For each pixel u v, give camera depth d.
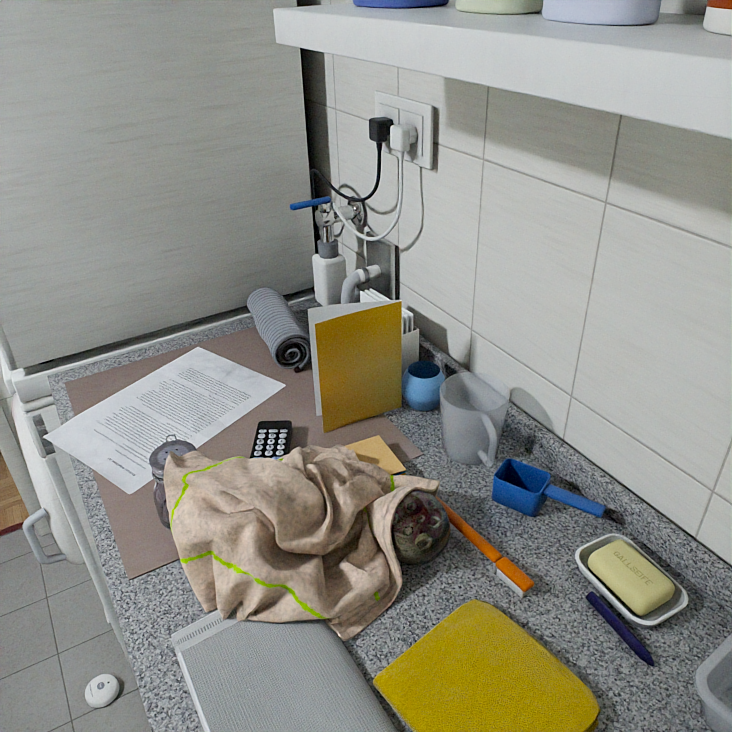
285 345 1.005
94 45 0.891
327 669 0.594
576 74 0.368
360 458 0.820
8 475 2.170
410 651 0.598
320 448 0.859
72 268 1.018
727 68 0.292
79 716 1.460
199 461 0.717
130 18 0.898
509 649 0.597
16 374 1.069
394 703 0.560
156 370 1.049
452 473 0.826
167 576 0.699
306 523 0.671
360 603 0.641
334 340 0.832
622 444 0.740
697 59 0.304
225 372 1.038
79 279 1.032
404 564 0.705
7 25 0.828
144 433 0.909
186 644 0.620
